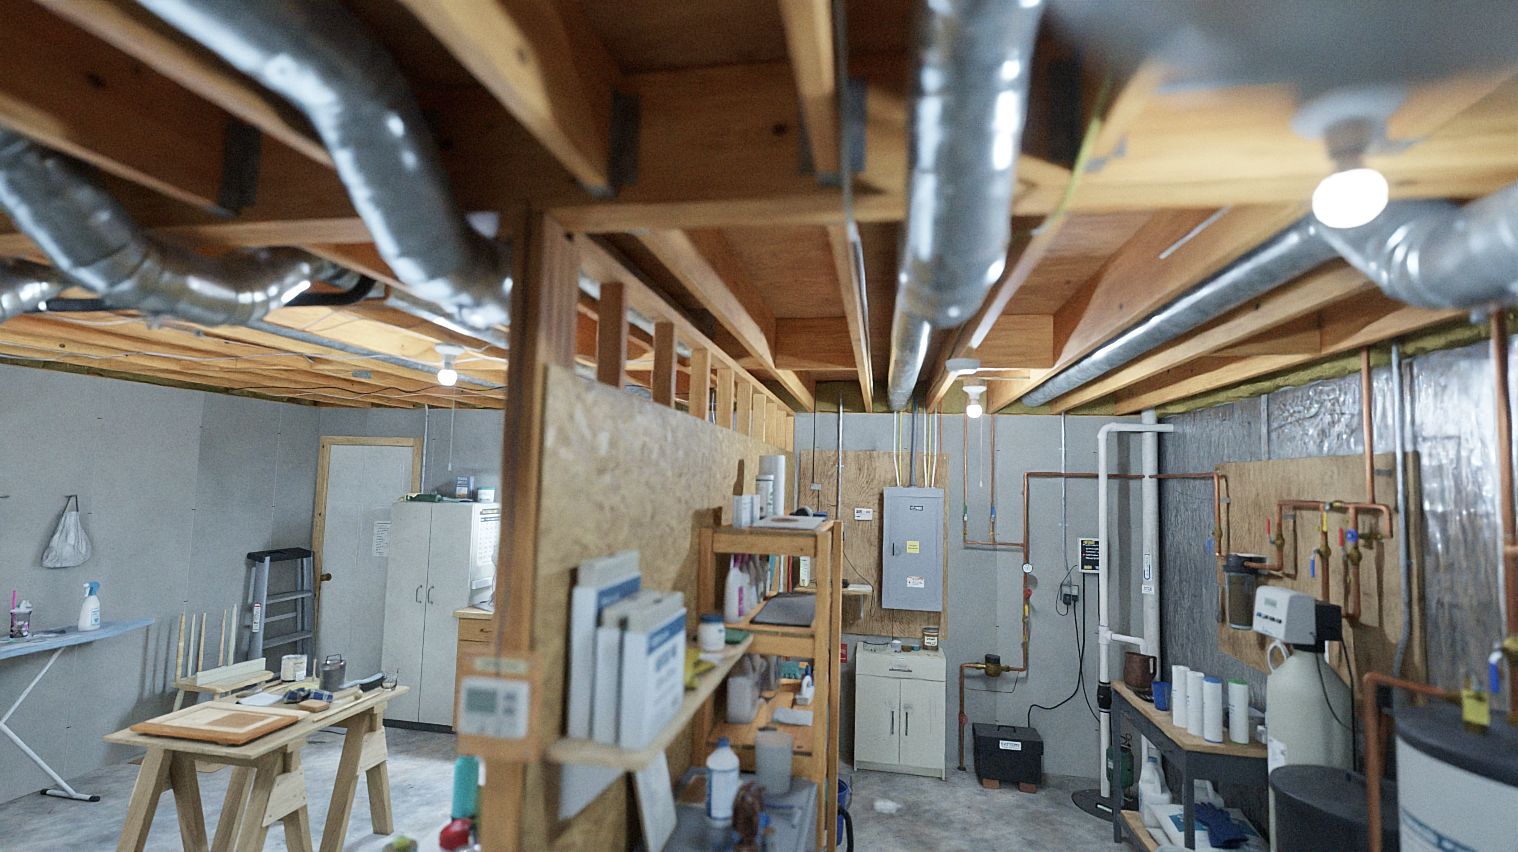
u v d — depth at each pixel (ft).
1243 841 9.272
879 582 15.235
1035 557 14.727
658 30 3.693
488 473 17.282
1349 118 0.458
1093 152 3.334
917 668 14.058
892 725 13.929
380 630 17.538
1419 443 7.394
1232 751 8.896
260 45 2.776
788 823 6.163
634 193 4.011
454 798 6.698
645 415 5.784
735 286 7.283
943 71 2.800
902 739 14.008
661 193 3.979
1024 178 3.602
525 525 3.979
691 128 3.975
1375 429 8.051
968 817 12.332
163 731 8.931
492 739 3.872
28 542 12.120
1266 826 10.176
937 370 12.254
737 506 7.707
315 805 12.061
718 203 3.937
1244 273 5.445
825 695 7.190
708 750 7.445
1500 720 5.087
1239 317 7.052
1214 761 9.026
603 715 4.208
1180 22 0.446
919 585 14.678
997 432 15.067
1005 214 3.226
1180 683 9.658
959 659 14.858
